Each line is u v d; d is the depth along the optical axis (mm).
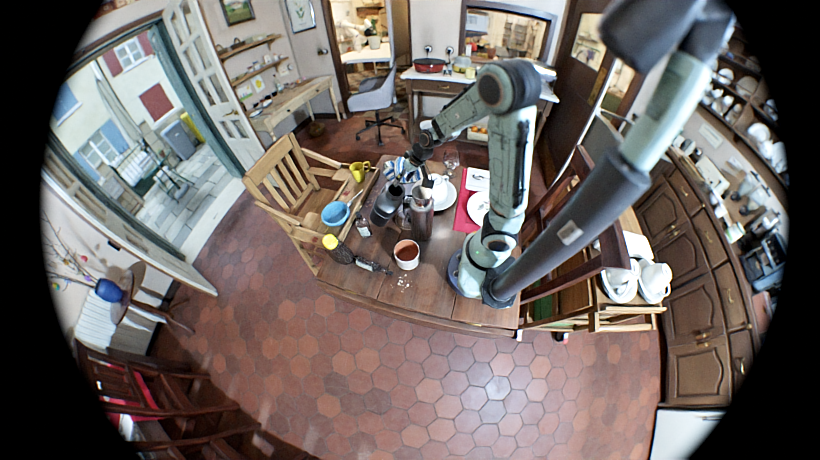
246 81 1606
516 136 221
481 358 1002
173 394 345
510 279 318
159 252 898
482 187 860
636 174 104
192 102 1170
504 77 173
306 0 1456
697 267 598
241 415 634
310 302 1245
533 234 1191
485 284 427
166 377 403
